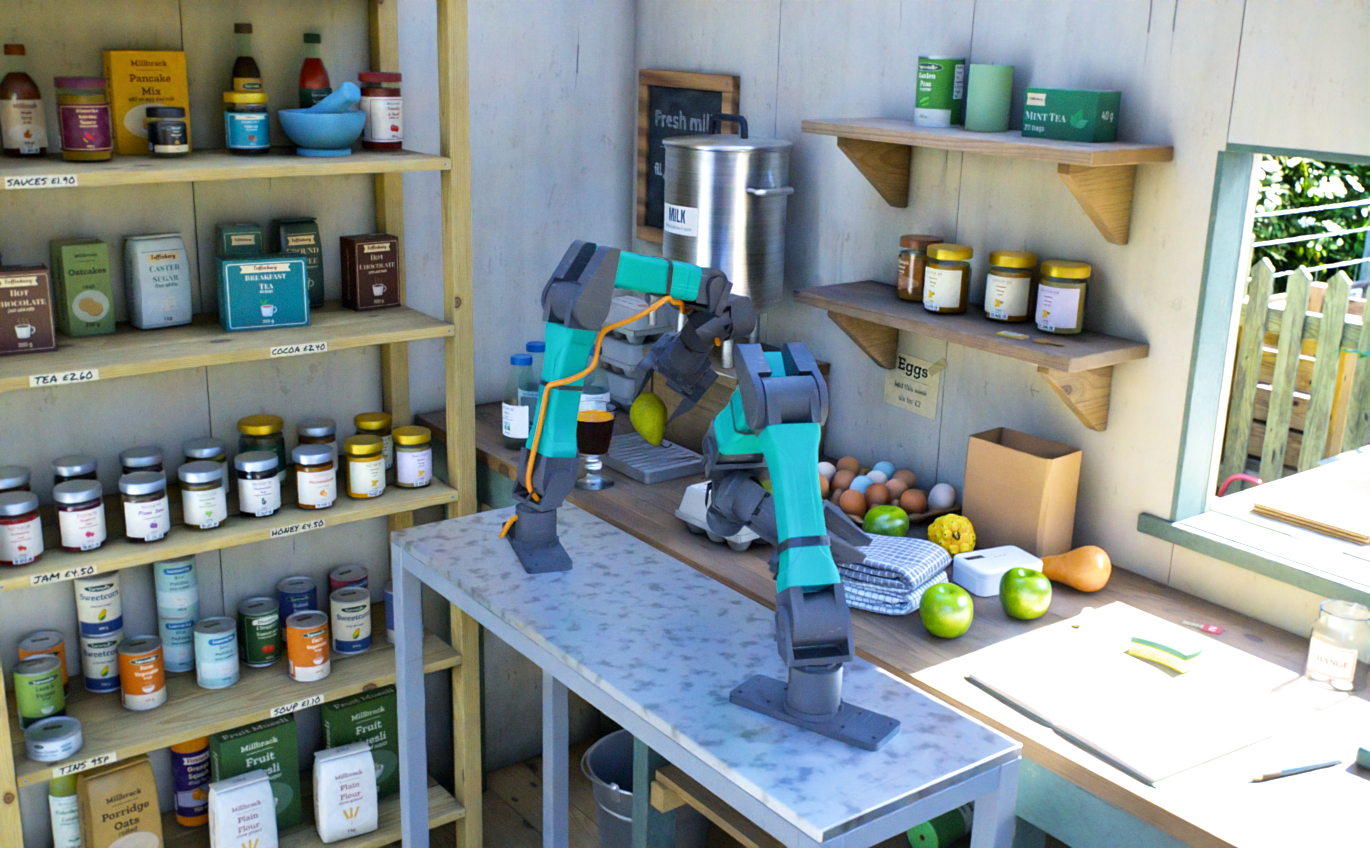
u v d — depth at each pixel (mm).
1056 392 2075
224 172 2202
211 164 2235
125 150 2343
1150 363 2067
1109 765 1578
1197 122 1946
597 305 2022
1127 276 2077
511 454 2638
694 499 2230
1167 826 1495
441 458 2819
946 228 2353
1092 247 2120
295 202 2623
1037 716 1680
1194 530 2044
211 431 2631
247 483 2412
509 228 2917
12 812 2245
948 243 2354
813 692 1580
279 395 2696
